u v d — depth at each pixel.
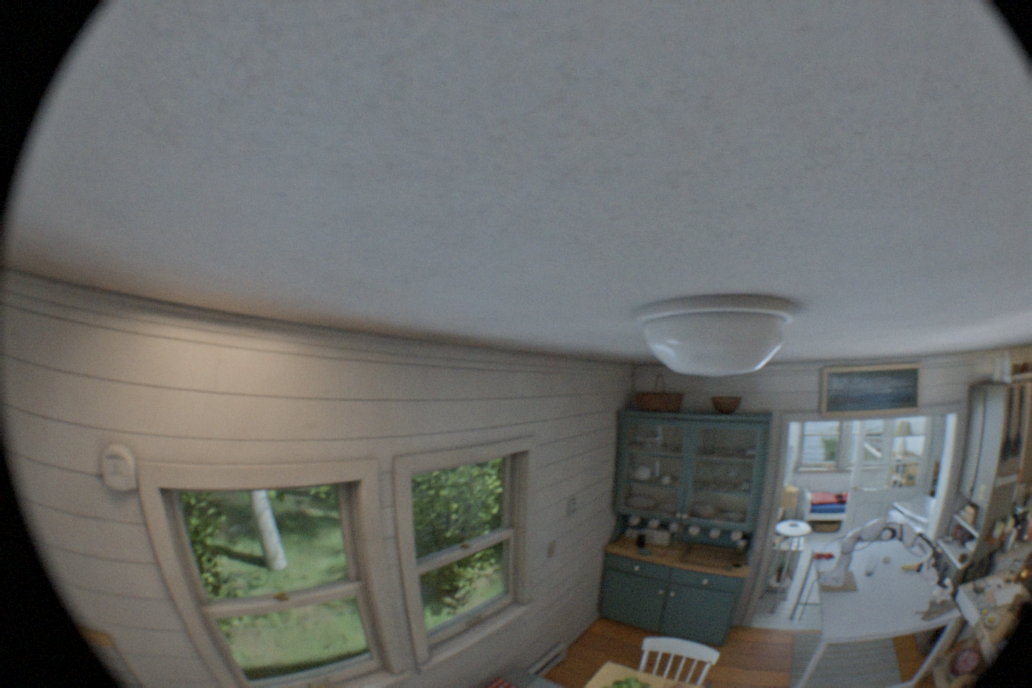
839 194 0.148
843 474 3.608
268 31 0.058
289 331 0.864
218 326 0.671
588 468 2.338
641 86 0.108
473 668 1.267
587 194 0.200
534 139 0.148
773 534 2.052
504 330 0.894
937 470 2.274
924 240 0.159
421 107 0.121
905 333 0.614
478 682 1.268
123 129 0.052
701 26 0.073
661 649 1.214
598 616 2.447
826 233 0.202
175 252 0.239
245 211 0.190
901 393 1.595
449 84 0.109
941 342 0.750
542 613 1.809
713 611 1.858
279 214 0.206
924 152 0.080
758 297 0.407
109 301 0.354
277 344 0.837
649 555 2.312
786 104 0.097
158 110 0.061
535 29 0.084
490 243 0.289
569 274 0.375
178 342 0.565
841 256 0.237
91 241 0.129
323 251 0.296
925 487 1.939
